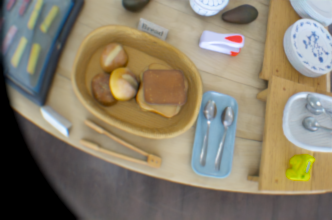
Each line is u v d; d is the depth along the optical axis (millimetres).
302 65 718
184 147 543
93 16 554
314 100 644
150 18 653
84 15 538
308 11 823
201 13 711
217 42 677
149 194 962
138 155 470
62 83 431
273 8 829
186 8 731
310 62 742
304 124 595
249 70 749
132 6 586
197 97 563
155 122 532
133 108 518
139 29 609
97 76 464
